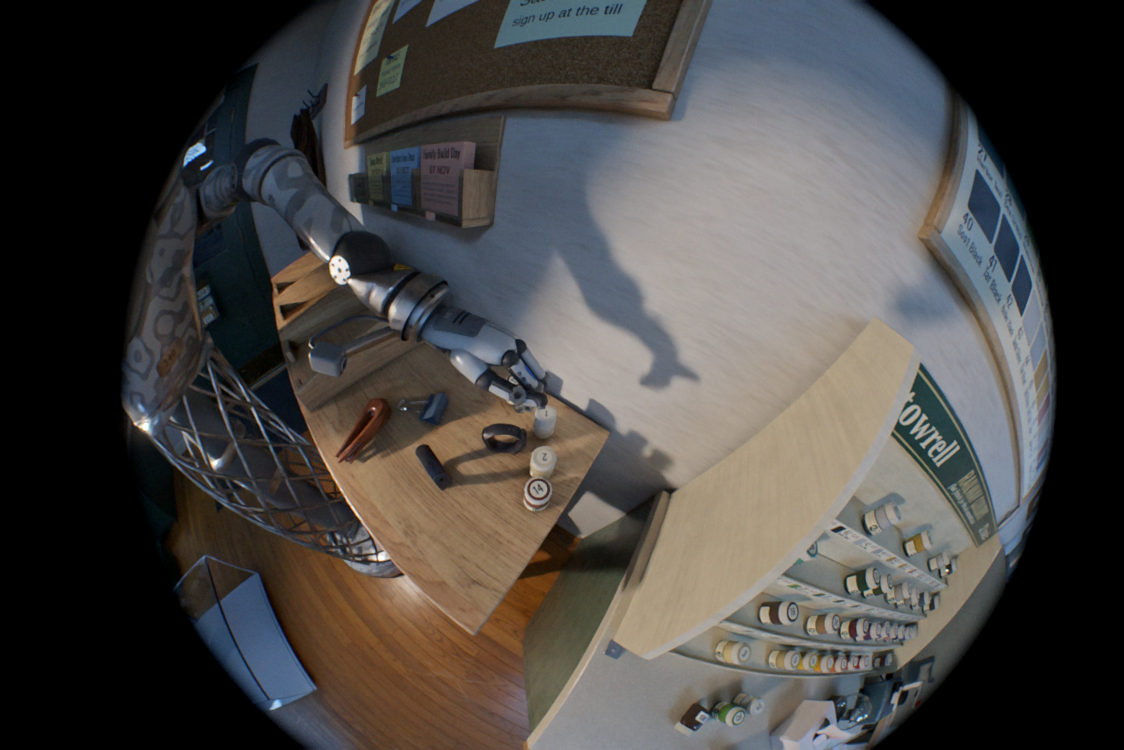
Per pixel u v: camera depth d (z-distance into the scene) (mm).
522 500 290
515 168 240
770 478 197
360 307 442
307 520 273
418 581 180
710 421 313
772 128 110
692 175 170
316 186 90
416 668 394
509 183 257
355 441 237
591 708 147
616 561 410
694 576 205
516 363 180
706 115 130
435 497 257
